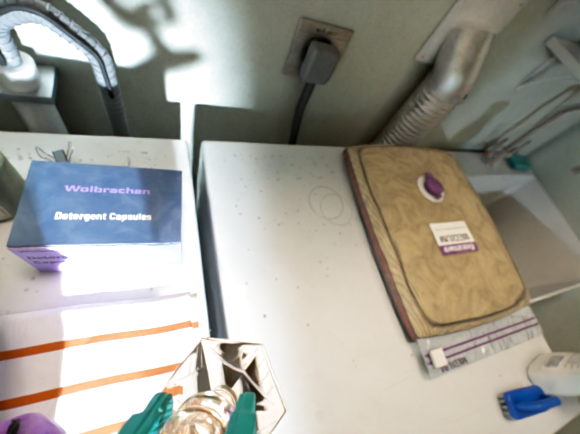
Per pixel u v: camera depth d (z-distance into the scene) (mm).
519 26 640
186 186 486
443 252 554
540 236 1205
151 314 378
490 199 1355
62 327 340
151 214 358
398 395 449
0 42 380
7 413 294
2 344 315
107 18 433
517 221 1279
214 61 538
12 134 425
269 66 577
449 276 533
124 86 539
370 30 559
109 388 330
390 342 487
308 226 538
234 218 491
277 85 624
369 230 561
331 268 513
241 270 453
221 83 585
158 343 366
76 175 347
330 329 460
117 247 332
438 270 530
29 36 430
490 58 709
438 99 651
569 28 683
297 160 606
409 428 432
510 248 1309
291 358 418
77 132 607
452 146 1081
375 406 429
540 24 650
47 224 312
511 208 1299
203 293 418
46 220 314
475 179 1085
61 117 566
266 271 467
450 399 477
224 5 456
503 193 1315
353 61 616
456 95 636
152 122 632
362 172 592
